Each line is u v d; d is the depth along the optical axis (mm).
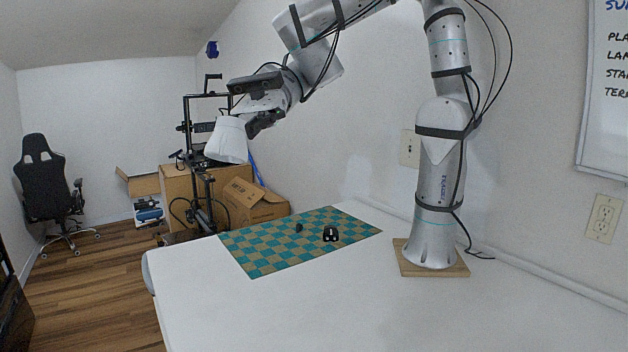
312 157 1479
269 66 641
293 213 1749
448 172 625
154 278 666
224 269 725
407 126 959
